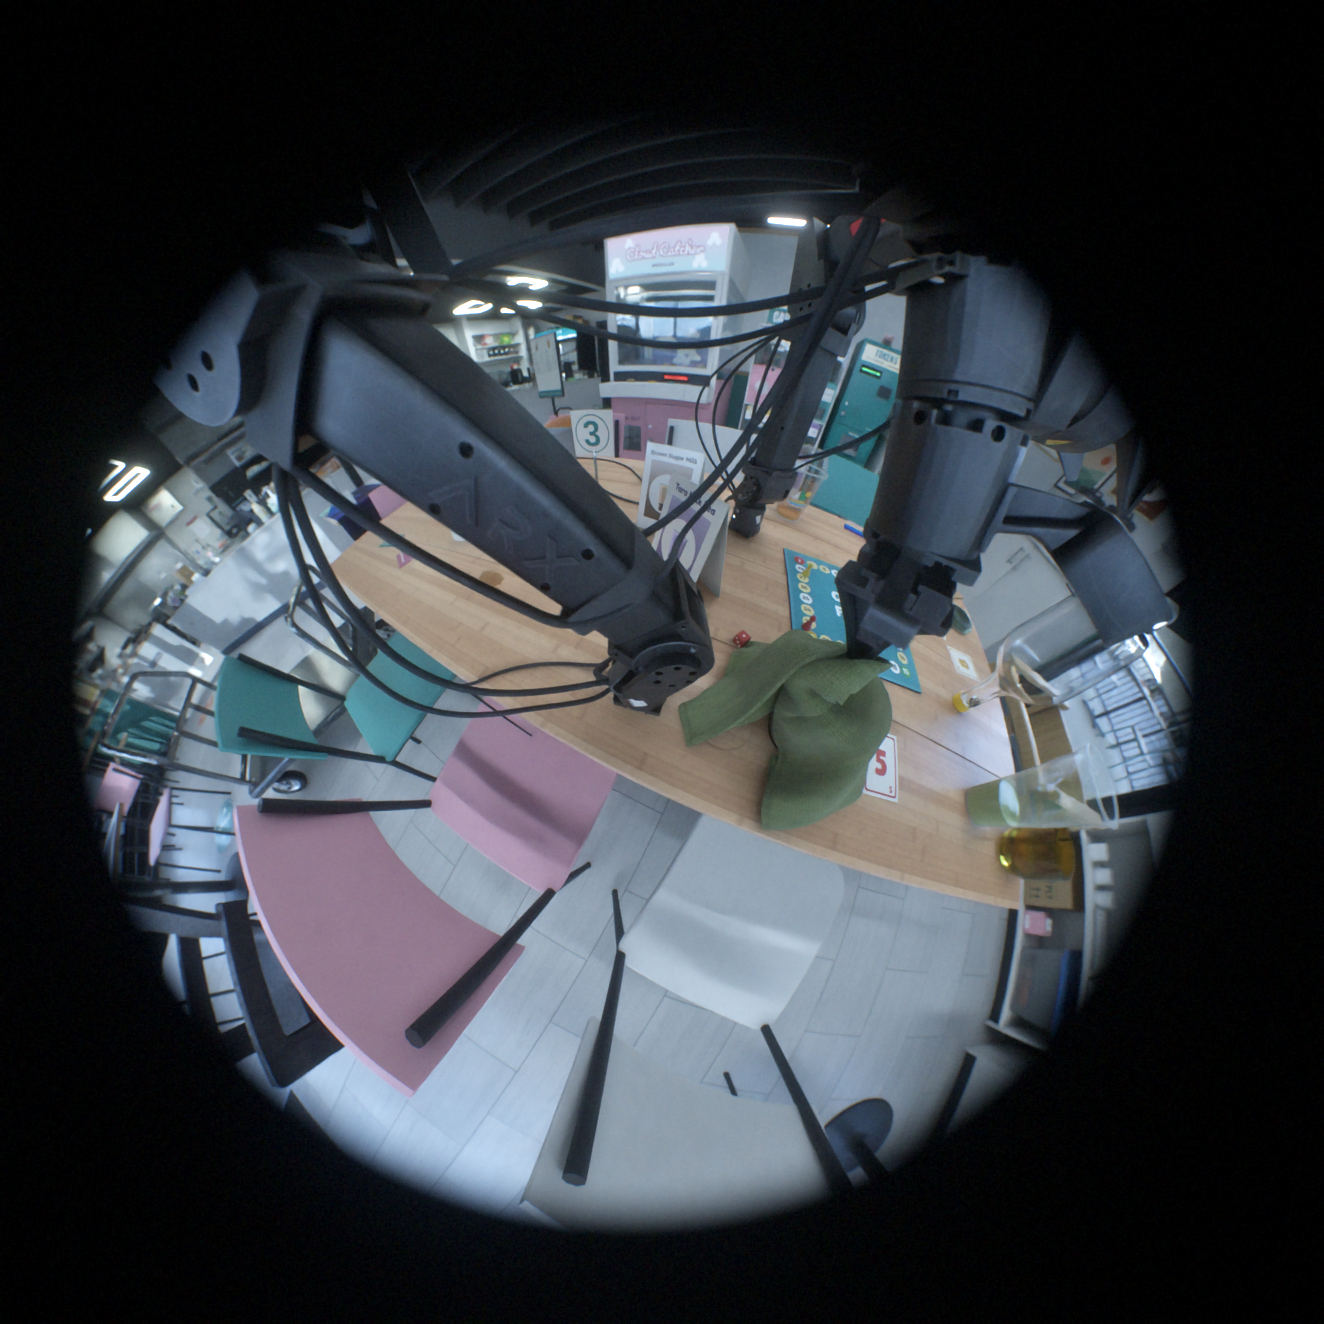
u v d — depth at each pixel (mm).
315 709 728
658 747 251
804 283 95
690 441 787
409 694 590
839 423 1218
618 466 632
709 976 295
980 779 192
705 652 160
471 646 318
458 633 330
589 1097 77
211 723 890
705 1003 267
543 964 568
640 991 526
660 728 261
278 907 87
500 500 77
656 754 247
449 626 338
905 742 235
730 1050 379
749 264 638
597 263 1712
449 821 439
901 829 186
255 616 1360
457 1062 306
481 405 56
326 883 152
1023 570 692
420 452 56
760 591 361
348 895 161
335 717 736
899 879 159
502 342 3240
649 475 372
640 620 140
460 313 2030
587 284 1957
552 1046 399
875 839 186
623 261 632
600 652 308
